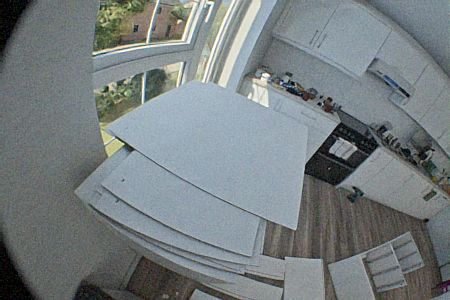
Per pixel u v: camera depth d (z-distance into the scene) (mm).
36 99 77
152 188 291
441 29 711
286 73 1903
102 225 361
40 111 95
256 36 1183
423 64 1250
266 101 1659
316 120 1689
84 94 197
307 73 1923
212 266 242
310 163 2052
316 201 1885
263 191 414
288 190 451
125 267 549
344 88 1950
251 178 431
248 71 1588
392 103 1905
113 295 272
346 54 1448
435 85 1332
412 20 966
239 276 927
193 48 855
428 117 1590
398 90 1419
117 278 450
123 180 266
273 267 1072
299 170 540
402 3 809
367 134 1812
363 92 1923
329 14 1229
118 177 263
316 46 1464
